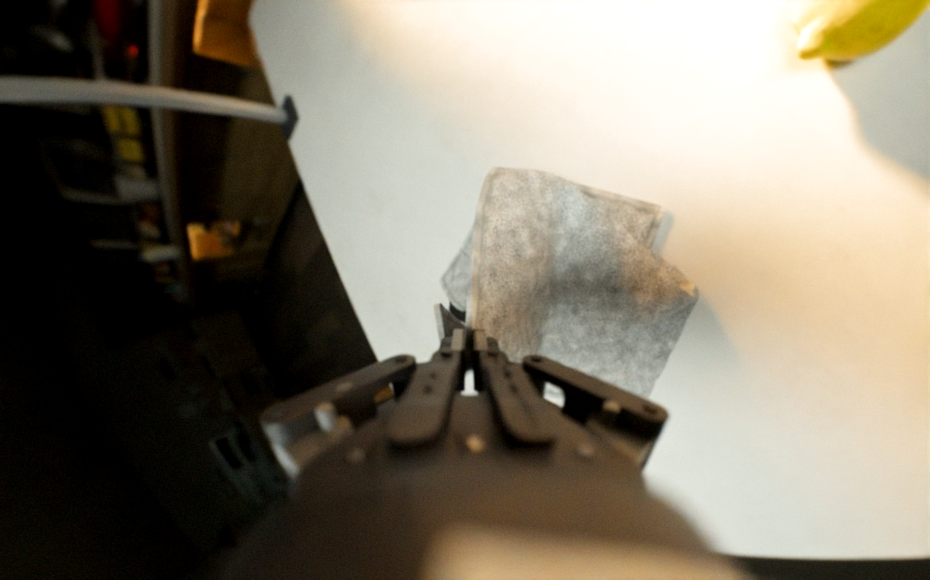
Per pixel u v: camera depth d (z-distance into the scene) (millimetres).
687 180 162
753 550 242
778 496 207
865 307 121
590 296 224
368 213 356
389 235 352
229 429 3590
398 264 367
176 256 1138
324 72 280
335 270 1651
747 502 230
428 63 214
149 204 869
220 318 3325
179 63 348
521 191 177
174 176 639
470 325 143
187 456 3027
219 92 621
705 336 202
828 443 165
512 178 179
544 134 200
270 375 3928
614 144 177
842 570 639
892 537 139
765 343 175
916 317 99
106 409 2256
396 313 415
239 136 838
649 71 138
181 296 1929
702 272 184
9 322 1034
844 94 80
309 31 257
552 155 206
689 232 178
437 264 329
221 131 763
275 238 1902
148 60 403
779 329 165
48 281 1717
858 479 153
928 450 109
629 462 54
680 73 129
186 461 3003
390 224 342
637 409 72
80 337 2051
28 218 1438
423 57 212
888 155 79
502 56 181
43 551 689
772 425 192
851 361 137
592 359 265
